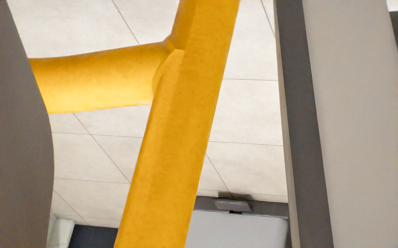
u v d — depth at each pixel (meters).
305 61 0.050
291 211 0.059
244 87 1.883
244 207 2.391
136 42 1.811
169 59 1.087
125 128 2.196
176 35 1.106
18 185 0.064
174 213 0.995
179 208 1.001
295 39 0.051
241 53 1.762
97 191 2.637
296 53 0.051
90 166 2.471
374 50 0.050
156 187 1.001
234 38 1.718
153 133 1.041
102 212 2.797
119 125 2.188
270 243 2.359
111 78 1.140
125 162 2.391
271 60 1.762
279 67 0.060
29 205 0.067
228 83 1.882
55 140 2.358
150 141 1.037
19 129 0.066
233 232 2.406
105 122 2.189
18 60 0.067
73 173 2.547
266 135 2.065
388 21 0.051
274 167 2.215
